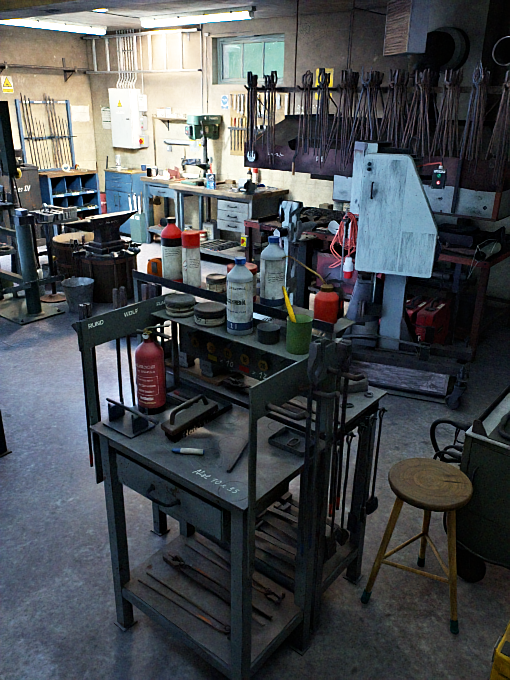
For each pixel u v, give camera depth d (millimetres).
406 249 3597
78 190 8188
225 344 1941
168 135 7751
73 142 8394
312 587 2129
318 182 6533
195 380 2199
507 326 5211
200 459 1736
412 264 3616
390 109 4138
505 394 2403
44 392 3948
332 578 2230
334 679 2024
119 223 5715
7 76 7494
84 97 8404
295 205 4568
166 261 2133
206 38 6924
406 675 2043
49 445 3350
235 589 1685
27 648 2123
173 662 2076
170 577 2169
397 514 2176
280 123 5203
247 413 1993
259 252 6950
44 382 4086
